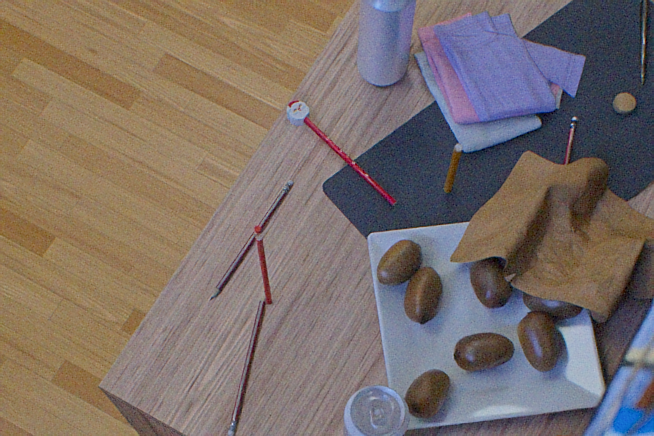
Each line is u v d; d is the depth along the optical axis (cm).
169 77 177.6
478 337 102.1
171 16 181.1
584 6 118.4
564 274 104.4
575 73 115.5
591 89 115.3
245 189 112.0
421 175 112.1
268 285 102.9
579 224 108.1
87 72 177.8
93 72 177.8
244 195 111.8
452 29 116.7
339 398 105.2
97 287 166.3
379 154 112.8
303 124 114.2
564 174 106.3
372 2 101.8
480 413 102.5
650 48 116.9
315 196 111.8
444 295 107.2
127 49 179.1
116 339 163.7
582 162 108.0
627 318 107.9
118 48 179.2
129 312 165.0
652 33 117.4
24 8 181.4
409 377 104.3
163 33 180.1
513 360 105.5
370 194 111.4
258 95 176.6
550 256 106.0
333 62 116.7
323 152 113.4
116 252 168.1
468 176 112.1
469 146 111.7
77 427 159.5
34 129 174.5
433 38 116.6
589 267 103.2
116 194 171.1
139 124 174.9
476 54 113.9
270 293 105.4
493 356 101.7
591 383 103.6
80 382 161.6
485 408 102.9
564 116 114.3
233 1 182.1
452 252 108.1
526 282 103.8
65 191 171.2
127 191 171.3
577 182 106.3
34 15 181.0
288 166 112.9
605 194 111.1
